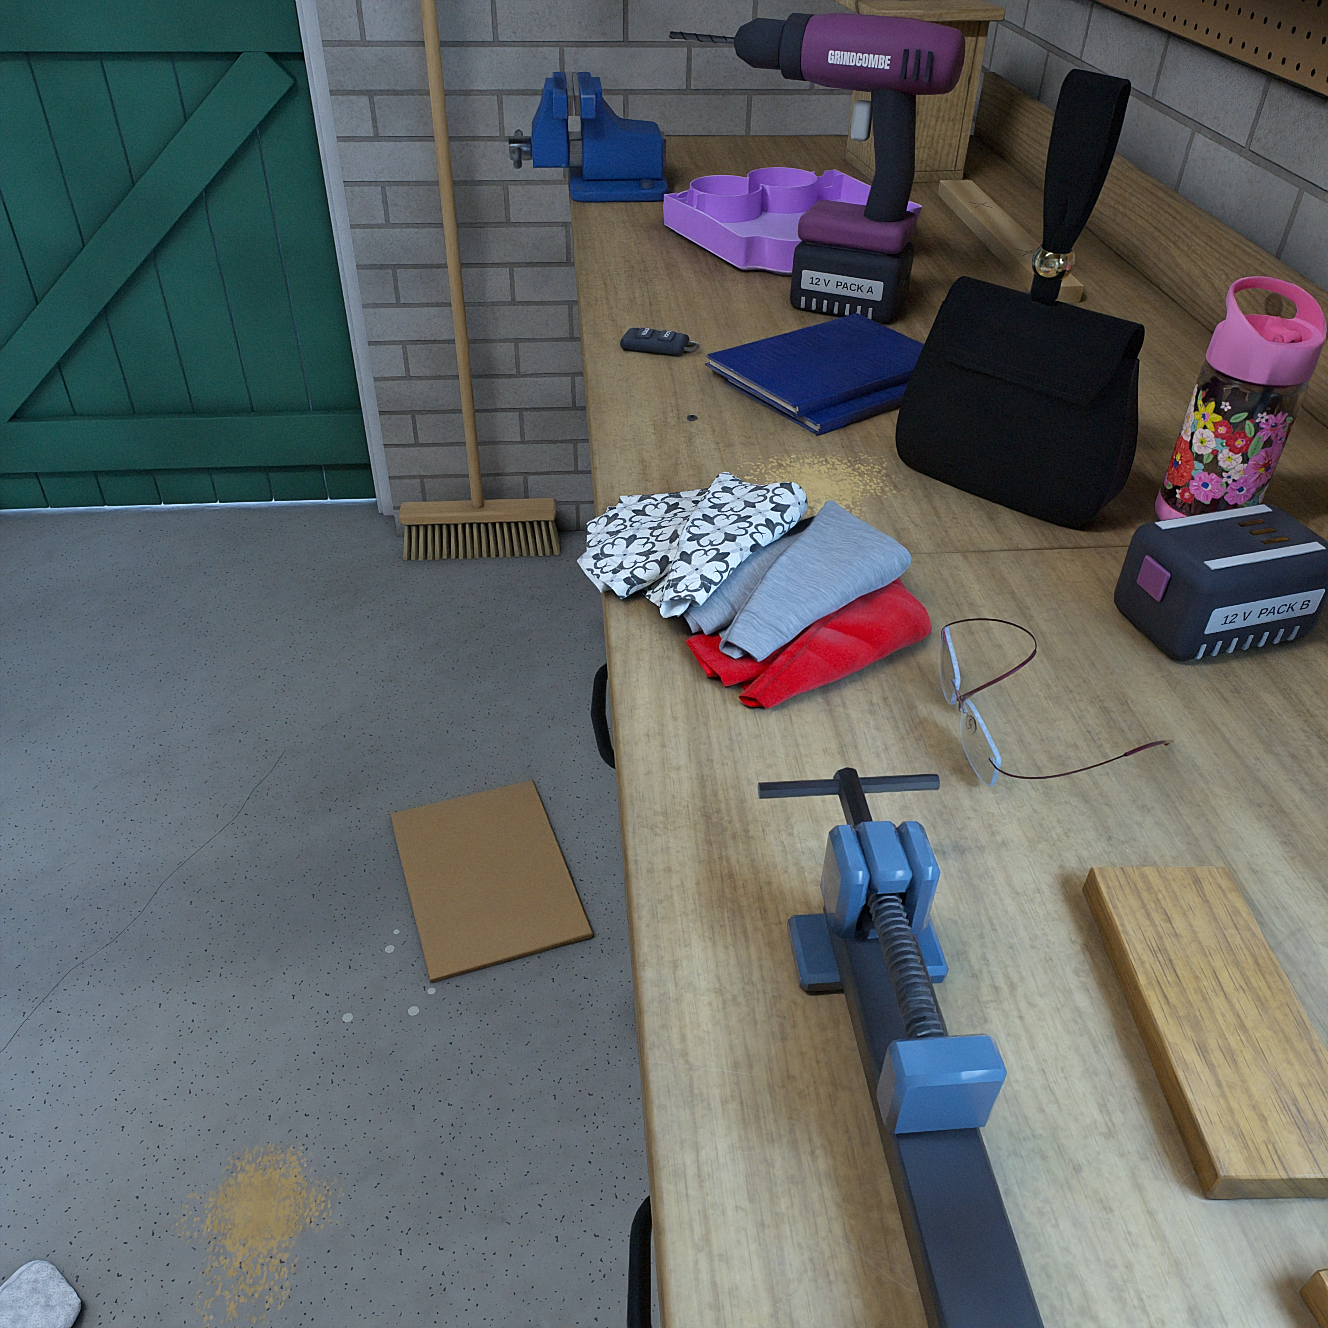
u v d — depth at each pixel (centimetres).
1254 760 65.1
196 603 228.3
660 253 131.9
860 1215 44.2
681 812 61.1
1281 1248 43.4
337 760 193.1
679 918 55.4
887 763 64.4
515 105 197.3
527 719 202.2
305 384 241.4
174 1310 124.1
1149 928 53.2
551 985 158.1
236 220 219.2
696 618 71.6
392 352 223.1
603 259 129.9
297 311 231.3
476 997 156.4
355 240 209.1
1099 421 79.7
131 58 200.6
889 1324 41.1
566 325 222.9
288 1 194.9
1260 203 111.9
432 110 189.7
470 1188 135.3
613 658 71.7
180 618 224.2
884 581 73.4
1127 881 55.5
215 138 207.4
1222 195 118.2
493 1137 140.4
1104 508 87.4
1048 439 82.0
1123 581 74.6
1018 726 67.1
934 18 142.1
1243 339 75.1
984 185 156.2
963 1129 43.9
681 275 126.2
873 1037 47.0
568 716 203.1
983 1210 41.4
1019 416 82.7
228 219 219.0
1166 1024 49.1
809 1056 49.6
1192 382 106.1
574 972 159.9
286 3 195.1
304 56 202.8
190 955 161.0
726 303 119.8
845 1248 43.2
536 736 198.7
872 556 73.0
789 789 54.9
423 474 240.5
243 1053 148.9
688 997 51.9
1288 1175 43.9
